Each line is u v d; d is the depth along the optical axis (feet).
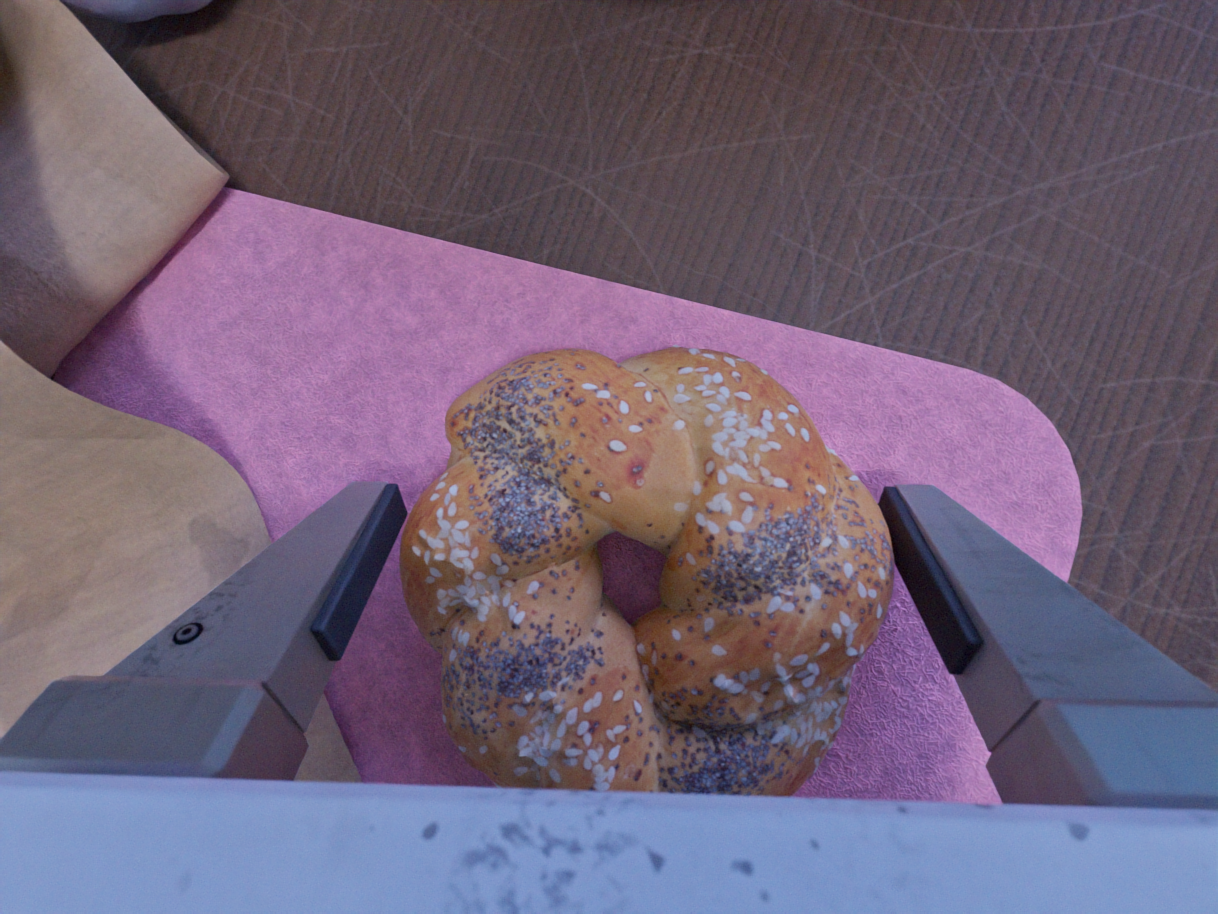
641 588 0.370
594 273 0.390
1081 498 0.355
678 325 0.372
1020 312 0.362
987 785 0.345
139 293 0.412
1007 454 0.350
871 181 0.374
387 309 0.393
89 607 0.394
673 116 0.388
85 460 0.354
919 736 0.350
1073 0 0.364
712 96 0.386
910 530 0.293
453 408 0.321
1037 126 0.364
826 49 0.379
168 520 0.399
